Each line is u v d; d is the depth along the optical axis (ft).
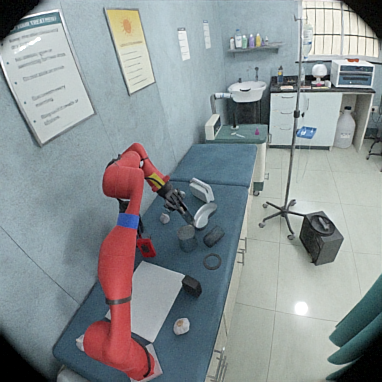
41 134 2.281
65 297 2.734
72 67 2.548
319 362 3.438
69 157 2.702
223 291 2.806
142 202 4.406
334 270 4.890
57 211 2.589
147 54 4.071
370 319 2.142
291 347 3.798
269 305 4.574
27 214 2.215
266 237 6.100
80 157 2.872
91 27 2.738
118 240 1.664
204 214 4.016
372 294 2.002
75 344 2.447
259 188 7.229
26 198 2.195
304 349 3.709
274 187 7.821
